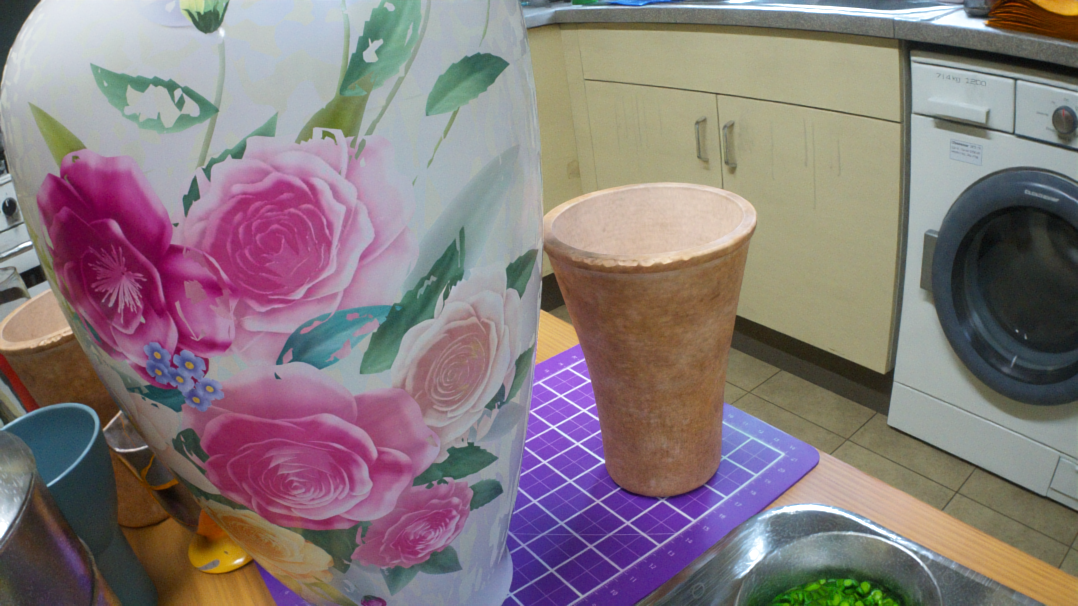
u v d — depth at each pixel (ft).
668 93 5.490
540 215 0.836
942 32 3.331
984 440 4.107
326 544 0.791
